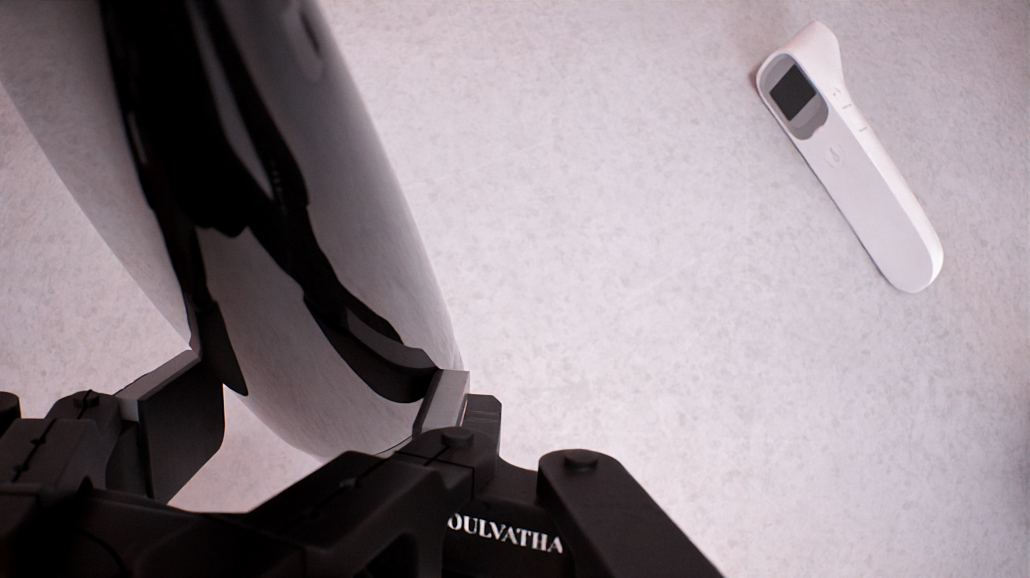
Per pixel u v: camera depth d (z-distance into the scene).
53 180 0.324
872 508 0.327
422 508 0.092
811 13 0.413
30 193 0.320
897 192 0.337
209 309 0.085
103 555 0.075
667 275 0.348
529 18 0.383
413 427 0.124
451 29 0.375
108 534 0.079
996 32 0.439
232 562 0.063
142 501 0.091
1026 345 0.366
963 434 0.344
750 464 0.326
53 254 0.313
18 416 0.112
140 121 0.051
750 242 0.359
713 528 0.315
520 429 0.319
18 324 0.301
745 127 0.380
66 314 0.306
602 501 0.098
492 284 0.336
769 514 0.320
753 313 0.348
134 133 0.053
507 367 0.326
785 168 0.375
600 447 0.320
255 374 0.107
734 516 0.318
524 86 0.369
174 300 0.091
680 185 0.364
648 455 0.322
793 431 0.333
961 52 0.425
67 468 0.083
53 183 0.323
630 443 0.323
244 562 0.064
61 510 0.078
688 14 0.398
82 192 0.086
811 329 0.350
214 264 0.073
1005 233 0.386
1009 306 0.371
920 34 0.423
